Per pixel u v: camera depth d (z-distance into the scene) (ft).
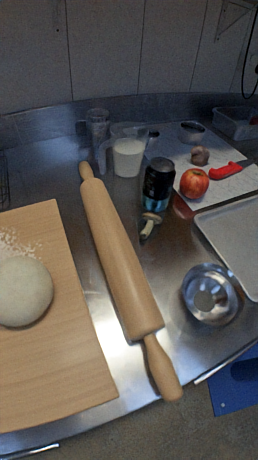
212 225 1.352
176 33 1.706
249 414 2.603
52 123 1.900
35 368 0.747
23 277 0.822
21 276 0.821
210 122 2.471
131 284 0.892
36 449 0.780
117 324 0.943
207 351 0.867
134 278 0.912
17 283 0.799
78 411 0.657
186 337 0.910
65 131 2.019
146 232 1.231
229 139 2.202
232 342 0.890
